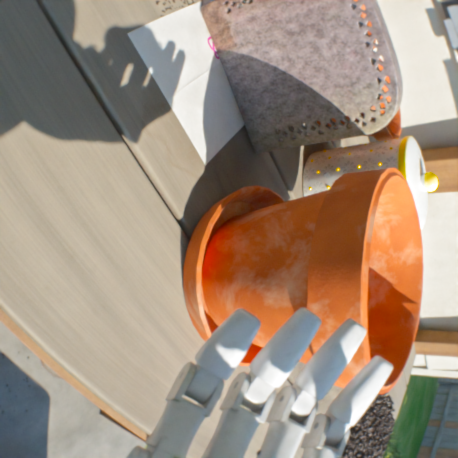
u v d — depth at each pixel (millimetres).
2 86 183
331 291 201
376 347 289
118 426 1121
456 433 5453
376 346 291
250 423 124
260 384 131
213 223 282
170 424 113
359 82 267
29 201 201
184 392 120
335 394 501
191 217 301
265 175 377
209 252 300
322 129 308
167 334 279
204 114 312
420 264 302
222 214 321
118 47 246
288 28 274
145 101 266
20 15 185
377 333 301
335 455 130
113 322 244
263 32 288
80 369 222
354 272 193
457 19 387
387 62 245
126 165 255
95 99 234
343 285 196
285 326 133
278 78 305
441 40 440
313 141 319
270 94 318
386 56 243
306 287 221
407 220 295
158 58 273
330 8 245
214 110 321
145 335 263
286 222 253
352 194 217
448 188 546
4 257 188
